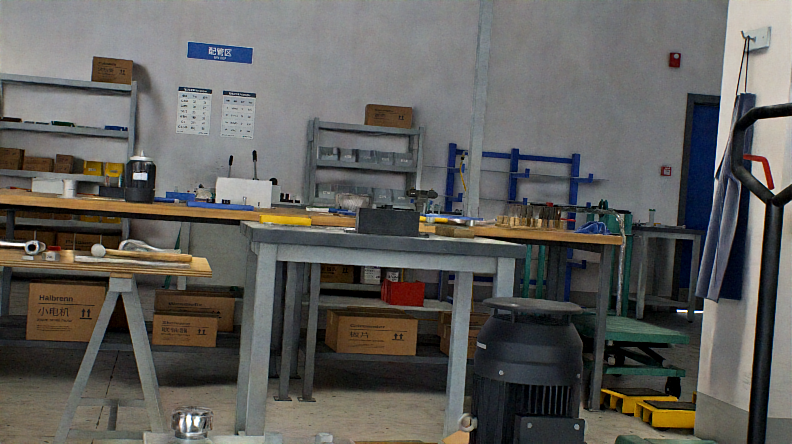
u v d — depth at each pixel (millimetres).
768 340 2544
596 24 11067
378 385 5750
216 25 10347
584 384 6282
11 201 4852
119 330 5753
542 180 11025
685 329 9760
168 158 10311
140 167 5088
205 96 10352
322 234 3187
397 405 5241
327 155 10155
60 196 5005
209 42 10341
